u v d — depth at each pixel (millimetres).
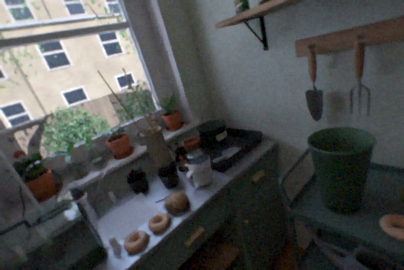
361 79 796
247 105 1260
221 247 1181
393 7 655
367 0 690
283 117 1117
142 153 1154
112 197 1020
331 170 635
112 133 1084
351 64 798
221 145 1264
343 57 807
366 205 716
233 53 1167
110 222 895
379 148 855
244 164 1030
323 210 744
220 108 1447
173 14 1210
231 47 1159
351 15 735
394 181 777
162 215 805
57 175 1002
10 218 849
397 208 676
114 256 720
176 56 1255
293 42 914
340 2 741
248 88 1199
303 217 716
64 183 1026
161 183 1075
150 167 1229
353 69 800
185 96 1336
